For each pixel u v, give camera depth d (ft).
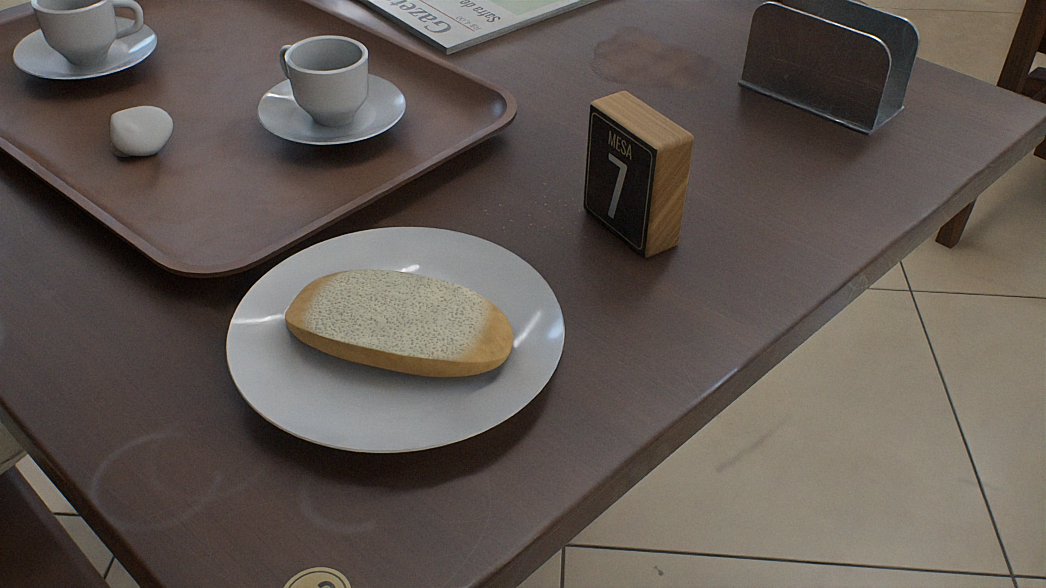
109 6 2.842
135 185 2.507
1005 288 6.173
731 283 2.274
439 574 1.684
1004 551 4.725
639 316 2.183
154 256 2.200
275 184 2.521
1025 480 5.039
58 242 2.350
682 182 2.250
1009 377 5.589
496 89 2.786
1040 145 7.245
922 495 4.958
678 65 3.056
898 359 5.685
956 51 8.542
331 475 1.839
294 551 1.715
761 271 2.308
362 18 3.268
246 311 2.085
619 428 1.935
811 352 5.716
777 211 2.488
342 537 1.737
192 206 2.444
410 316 1.999
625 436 1.920
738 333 2.147
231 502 1.791
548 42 3.163
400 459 1.869
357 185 2.525
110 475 1.834
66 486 1.846
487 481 1.833
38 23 3.093
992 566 4.653
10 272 2.265
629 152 2.236
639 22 3.279
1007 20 9.008
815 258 2.348
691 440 5.198
